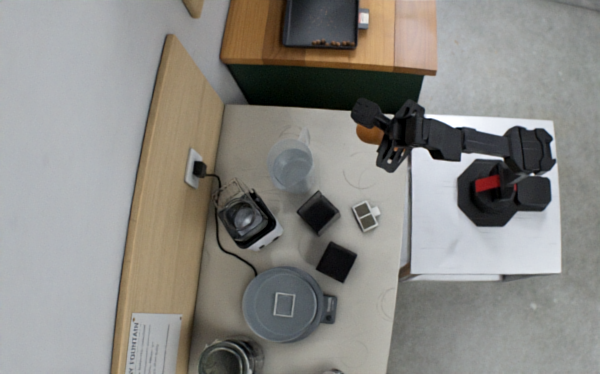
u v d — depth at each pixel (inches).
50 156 26.71
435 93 84.51
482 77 83.62
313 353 48.84
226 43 55.16
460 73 84.48
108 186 33.98
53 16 24.90
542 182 51.07
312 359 48.72
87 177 31.07
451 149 34.10
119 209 35.91
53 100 26.33
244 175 53.97
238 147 54.76
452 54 85.47
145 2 35.87
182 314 48.32
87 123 30.37
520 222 52.67
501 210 51.45
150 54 38.17
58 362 28.26
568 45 81.84
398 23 52.21
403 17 52.27
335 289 49.85
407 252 79.81
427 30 51.48
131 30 34.44
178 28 42.94
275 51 53.89
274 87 62.72
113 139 34.04
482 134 35.75
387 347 47.71
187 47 45.66
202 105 49.04
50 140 26.54
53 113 26.51
